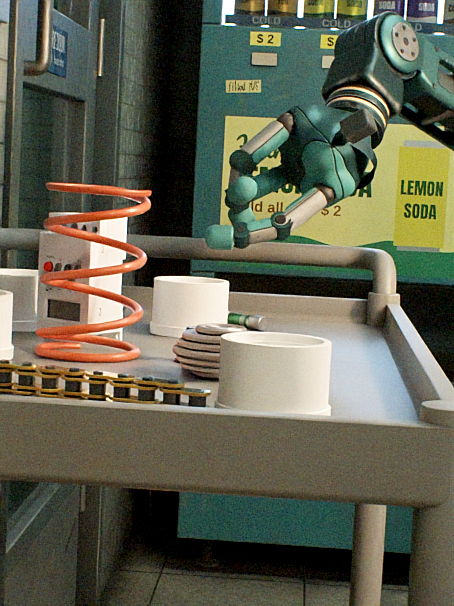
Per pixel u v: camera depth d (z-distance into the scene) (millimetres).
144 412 663
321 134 1163
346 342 1132
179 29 3354
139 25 2744
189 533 2800
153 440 664
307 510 2777
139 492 3231
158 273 3372
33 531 2080
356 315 1279
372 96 1211
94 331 943
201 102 2711
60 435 667
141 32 2782
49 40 1682
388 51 1238
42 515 2147
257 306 1285
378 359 1038
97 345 1036
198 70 3361
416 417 798
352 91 1212
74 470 668
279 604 2661
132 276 2864
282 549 3046
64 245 1038
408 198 2699
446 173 2689
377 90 1220
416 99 1302
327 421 657
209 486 665
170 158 3387
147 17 2865
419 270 2712
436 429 654
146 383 767
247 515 2787
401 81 1243
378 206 2705
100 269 939
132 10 2629
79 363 941
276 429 659
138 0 2708
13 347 1002
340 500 662
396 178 2697
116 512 2825
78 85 2249
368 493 659
